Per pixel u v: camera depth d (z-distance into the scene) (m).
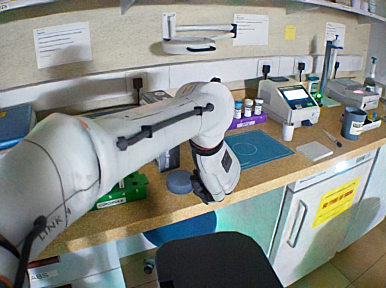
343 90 1.401
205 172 0.551
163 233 1.097
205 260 0.239
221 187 0.587
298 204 1.034
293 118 1.108
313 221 1.161
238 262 0.237
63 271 0.692
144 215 0.706
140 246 1.566
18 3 0.636
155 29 1.099
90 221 0.681
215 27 1.120
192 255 0.244
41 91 0.968
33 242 0.179
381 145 1.108
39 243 0.184
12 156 0.185
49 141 0.195
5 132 0.680
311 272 1.539
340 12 1.471
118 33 1.044
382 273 1.442
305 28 1.414
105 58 1.068
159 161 0.849
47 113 1.061
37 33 0.906
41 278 0.670
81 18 0.958
